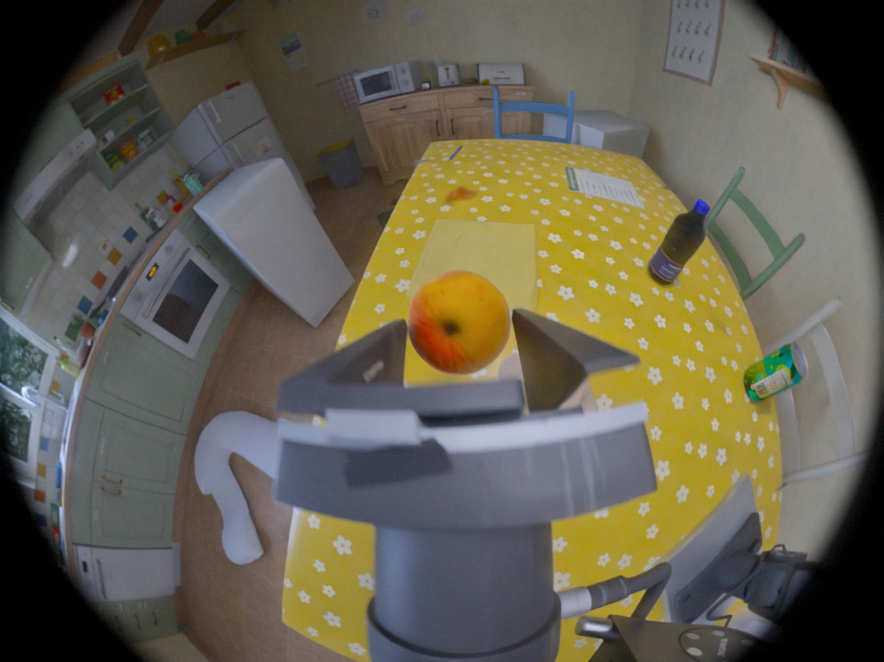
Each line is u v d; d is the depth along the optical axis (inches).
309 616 5.45
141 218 30.98
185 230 36.03
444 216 18.64
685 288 11.91
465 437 1.98
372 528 8.41
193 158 38.36
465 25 38.25
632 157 23.09
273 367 48.73
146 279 27.05
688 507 5.75
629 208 16.87
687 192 34.86
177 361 36.80
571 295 13.14
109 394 17.89
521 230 16.27
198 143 34.65
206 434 35.29
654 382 9.61
